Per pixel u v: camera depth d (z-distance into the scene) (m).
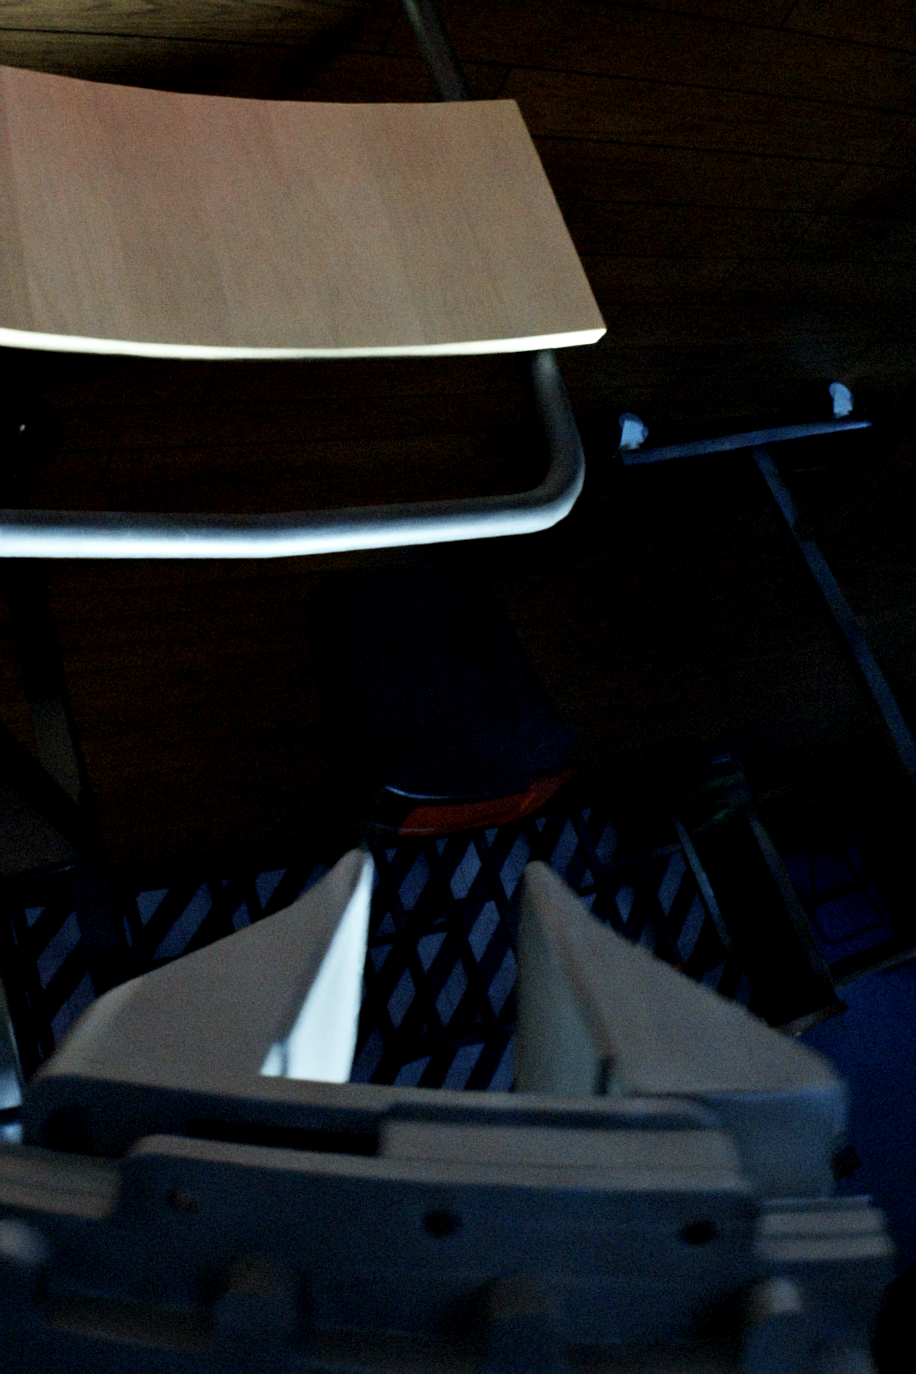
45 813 1.329
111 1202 0.094
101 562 2.327
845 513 3.206
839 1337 0.086
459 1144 0.099
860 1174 5.706
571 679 3.558
